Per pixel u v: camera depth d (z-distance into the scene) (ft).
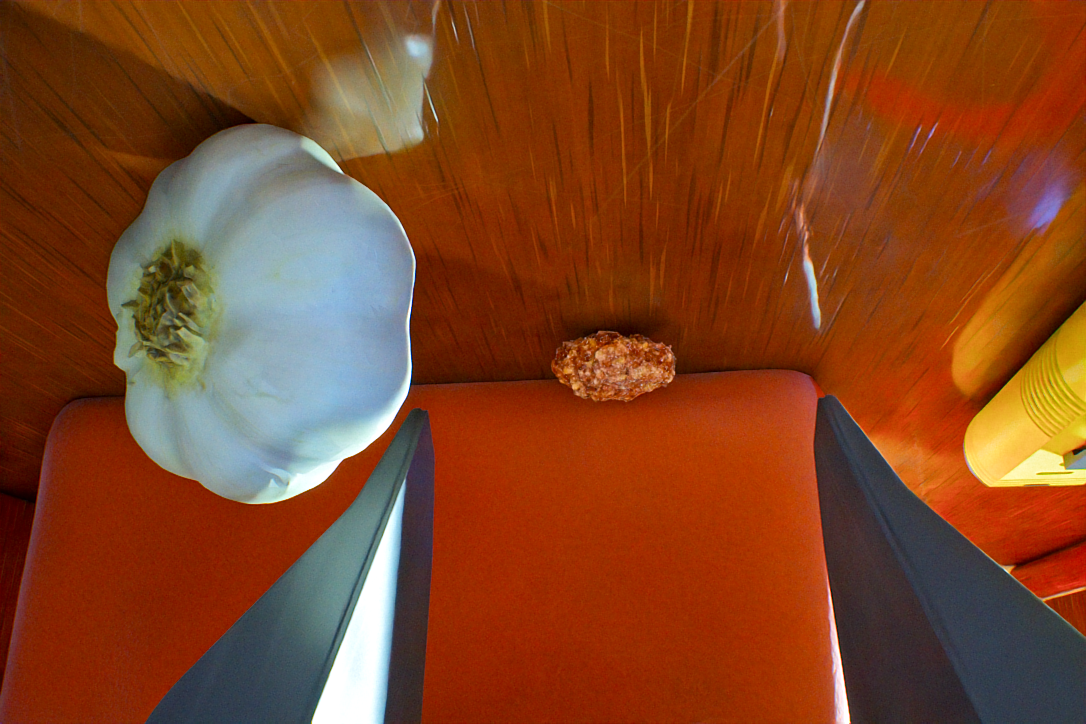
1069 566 1.400
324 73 0.378
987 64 0.367
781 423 0.673
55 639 0.711
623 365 0.608
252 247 0.358
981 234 0.498
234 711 0.356
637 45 0.360
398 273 0.382
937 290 0.565
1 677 1.131
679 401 0.695
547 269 0.545
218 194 0.372
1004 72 0.371
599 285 0.565
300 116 0.406
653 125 0.409
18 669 0.708
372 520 0.454
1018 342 0.643
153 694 0.673
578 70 0.374
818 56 0.364
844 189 0.457
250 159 0.375
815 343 0.650
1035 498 1.113
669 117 0.403
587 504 0.684
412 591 0.499
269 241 0.356
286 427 0.363
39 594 0.725
